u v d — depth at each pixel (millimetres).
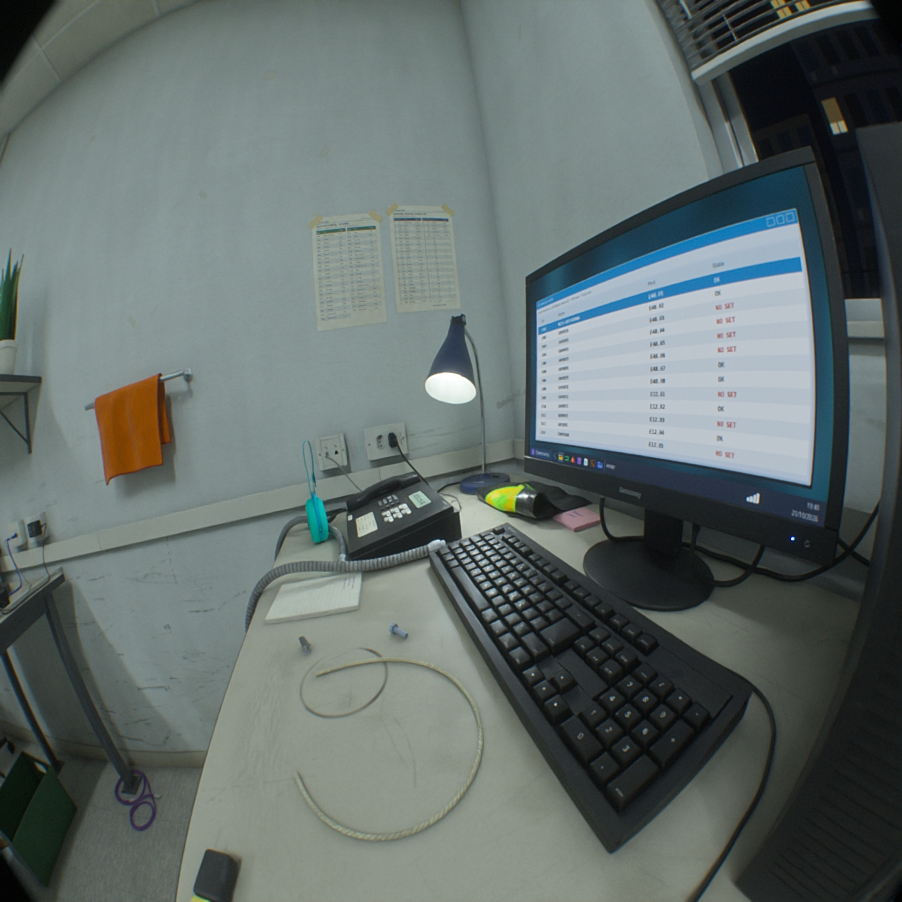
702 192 241
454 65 868
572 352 476
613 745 183
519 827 161
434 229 935
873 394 183
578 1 401
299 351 842
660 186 434
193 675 787
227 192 689
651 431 351
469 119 921
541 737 207
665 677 211
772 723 150
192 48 487
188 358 720
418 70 828
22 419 435
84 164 403
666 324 318
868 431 196
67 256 458
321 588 489
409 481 829
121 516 667
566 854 137
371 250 877
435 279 956
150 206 587
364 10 705
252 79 631
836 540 151
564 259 471
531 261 855
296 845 145
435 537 609
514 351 1030
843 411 144
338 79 742
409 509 668
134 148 503
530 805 174
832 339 147
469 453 1037
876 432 184
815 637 195
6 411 381
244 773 192
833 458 155
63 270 460
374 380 928
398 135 849
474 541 532
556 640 290
